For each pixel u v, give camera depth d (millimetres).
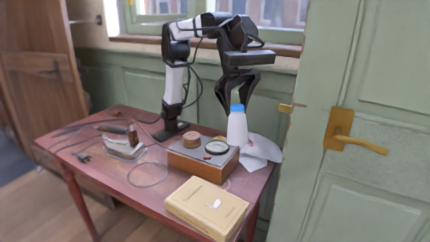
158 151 884
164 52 780
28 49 1219
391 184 535
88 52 1372
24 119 1670
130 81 1290
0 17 1279
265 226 1222
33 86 1362
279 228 794
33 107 1487
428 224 515
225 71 575
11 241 1219
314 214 712
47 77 1227
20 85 1465
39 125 1554
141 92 1281
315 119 578
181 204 595
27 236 1279
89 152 866
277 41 927
